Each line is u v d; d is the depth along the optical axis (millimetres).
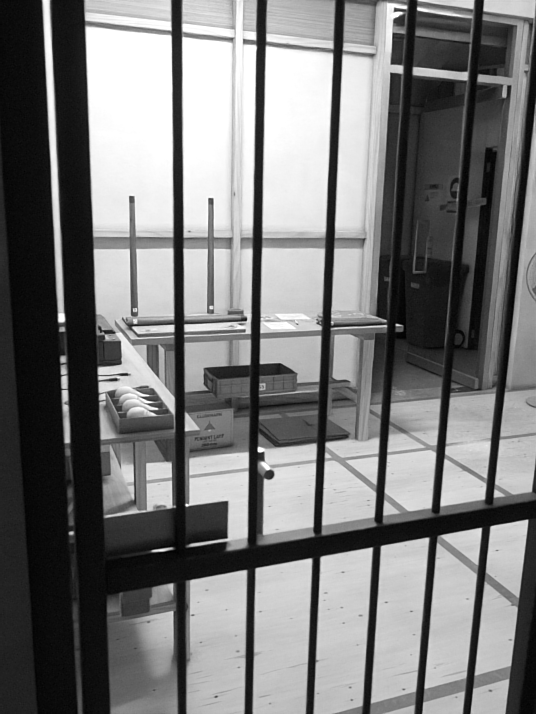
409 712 1959
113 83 4011
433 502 1051
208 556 913
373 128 4605
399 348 6908
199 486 3466
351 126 4608
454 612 2446
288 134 4463
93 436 818
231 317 3943
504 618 2417
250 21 4215
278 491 3430
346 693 2028
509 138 4999
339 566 2736
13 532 766
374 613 1052
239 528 3033
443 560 2802
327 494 3409
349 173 4679
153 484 3476
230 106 4287
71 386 795
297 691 2032
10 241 730
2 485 750
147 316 3826
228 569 929
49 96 3783
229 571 930
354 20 4452
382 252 7730
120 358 2723
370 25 4498
